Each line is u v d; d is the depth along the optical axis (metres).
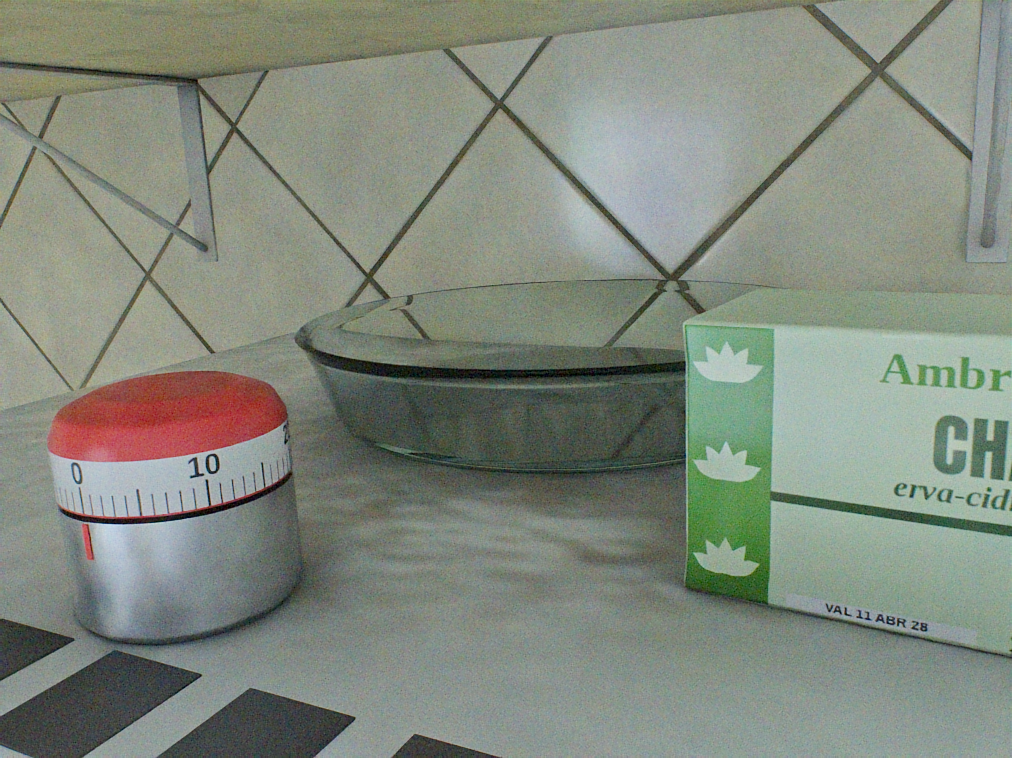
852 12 0.487
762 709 0.193
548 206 0.591
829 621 0.228
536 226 0.598
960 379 0.201
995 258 0.479
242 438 0.231
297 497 0.337
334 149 0.656
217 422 0.228
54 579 0.276
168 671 0.219
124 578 0.227
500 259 0.615
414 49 0.594
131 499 0.221
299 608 0.249
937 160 0.484
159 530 0.224
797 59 0.504
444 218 0.628
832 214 0.514
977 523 0.205
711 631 0.226
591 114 0.564
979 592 0.208
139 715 0.201
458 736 0.189
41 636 0.239
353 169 0.653
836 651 0.214
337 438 0.412
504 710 0.197
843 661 0.210
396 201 0.642
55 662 0.227
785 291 0.274
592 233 0.581
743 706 0.195
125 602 0.228
